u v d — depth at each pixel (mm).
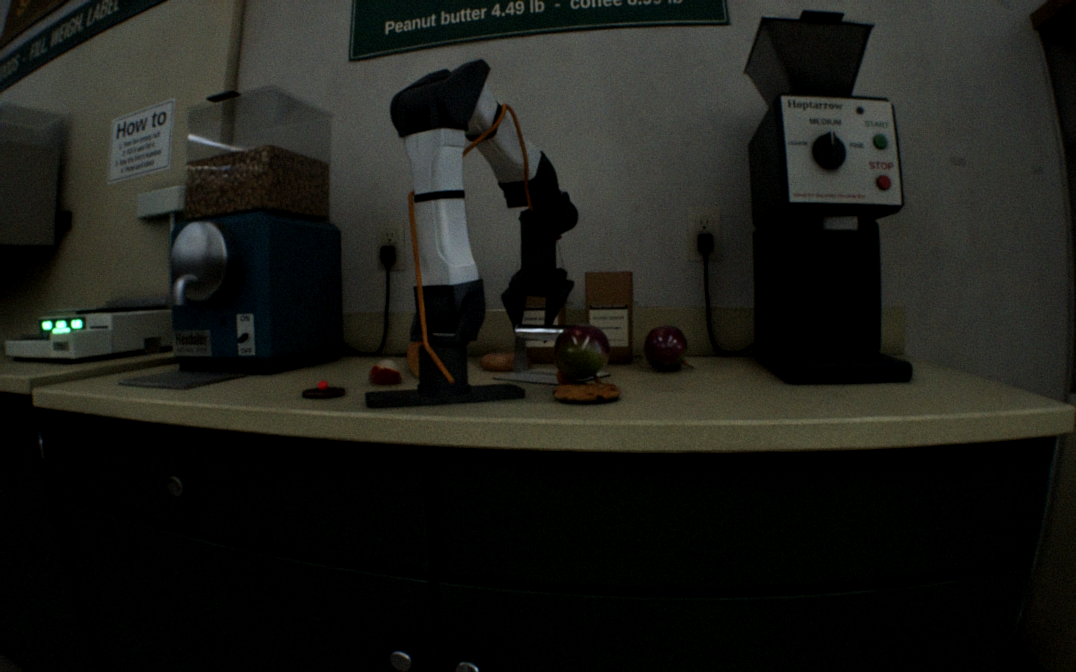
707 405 698
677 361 1005
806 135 802
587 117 1266
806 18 803
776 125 822
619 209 1267
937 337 1131
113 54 1503
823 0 1125
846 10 1115
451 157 749
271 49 1425
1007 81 1030
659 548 656
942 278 1120
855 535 605
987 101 1052
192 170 1105
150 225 1486
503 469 689
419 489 713
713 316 1218
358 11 1358
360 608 744
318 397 800
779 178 832
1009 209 1063
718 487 637
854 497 604
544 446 653
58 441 876
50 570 925
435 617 732
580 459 669
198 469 791
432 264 765
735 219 1216
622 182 1261
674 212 1243
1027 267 1062
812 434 590
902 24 1085
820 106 793
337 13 1376
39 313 1644
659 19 1209
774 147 849
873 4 1097
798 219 940
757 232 1071
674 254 1249
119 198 1513
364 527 735
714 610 644
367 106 1374
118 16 1488
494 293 1339
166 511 816
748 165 1201
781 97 805
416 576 731
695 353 1231
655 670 664
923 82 1089
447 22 1312
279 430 725
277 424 725
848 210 808
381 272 1393
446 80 709
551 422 650
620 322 1132
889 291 1151
